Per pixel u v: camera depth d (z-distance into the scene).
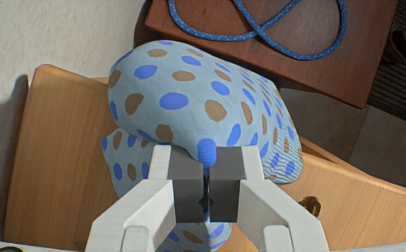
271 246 0.071
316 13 0.525
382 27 0.542
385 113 1.071
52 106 0.186
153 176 0.090
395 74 1.049
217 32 0.513
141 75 0.126
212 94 0.119
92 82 0.191
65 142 0.190
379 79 1.044
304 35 0.529
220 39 0.507
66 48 0.265
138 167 0.148
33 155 0.189
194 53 0.153
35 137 0.188
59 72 0.186
